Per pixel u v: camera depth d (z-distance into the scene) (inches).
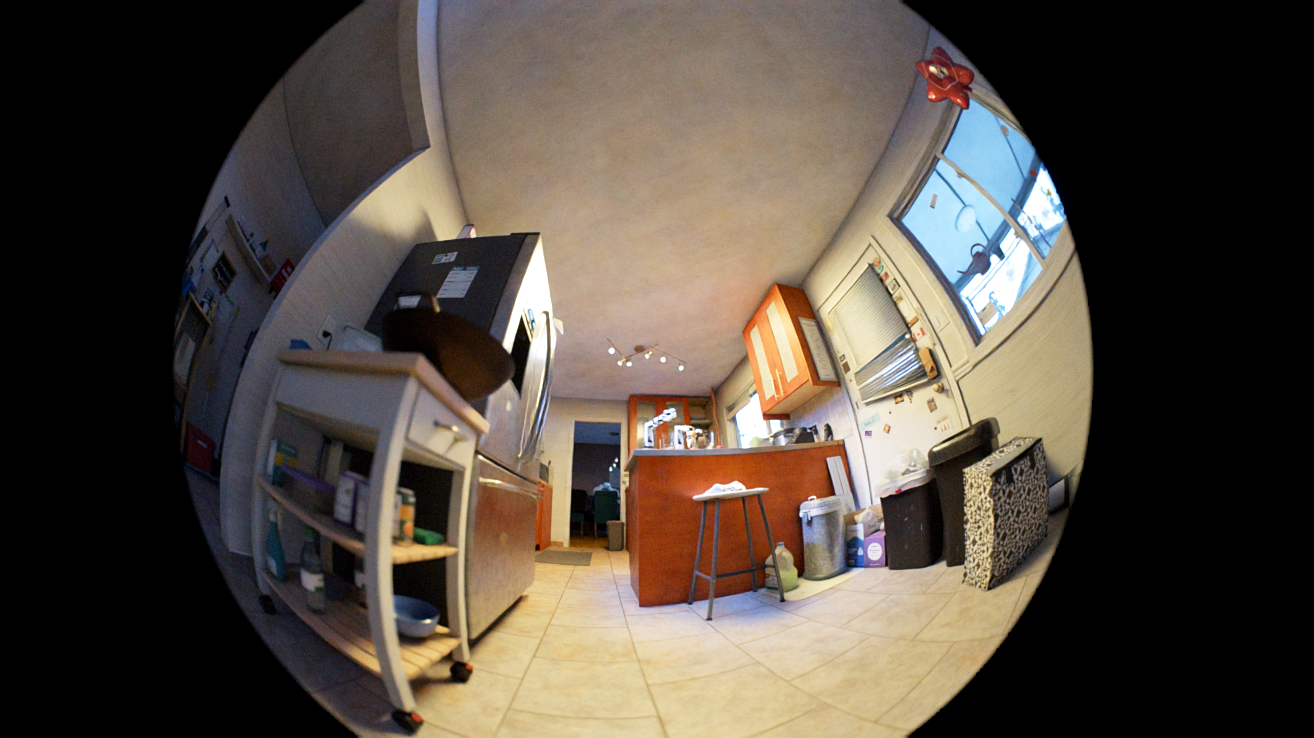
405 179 36.33
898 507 33.78
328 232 22.65
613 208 69.94
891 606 17.65
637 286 97.58
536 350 57.60
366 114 26.54
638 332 121.84
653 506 56.26
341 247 25.68
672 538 53.08
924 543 24.68
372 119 29.04
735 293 99.46
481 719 6.83
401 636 10.57
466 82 31.79
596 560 101.20
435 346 17.38
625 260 87.04
